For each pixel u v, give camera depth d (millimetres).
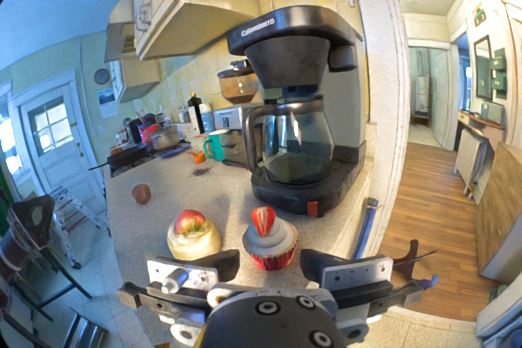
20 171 868
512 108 424
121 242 255
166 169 596
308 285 174
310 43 194
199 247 205
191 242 205
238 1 397
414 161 2210
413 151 2550
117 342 511
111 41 595
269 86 251
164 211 346
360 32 336
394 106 357
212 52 704
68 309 555
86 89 1533
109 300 798
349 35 210
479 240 663
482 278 444
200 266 83
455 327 325
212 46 688
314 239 236
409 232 1127
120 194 450
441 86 2358
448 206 1204
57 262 579
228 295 61
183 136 1073
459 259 696
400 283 782
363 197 382
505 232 347
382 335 536
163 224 304
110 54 739
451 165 1862
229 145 468
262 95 637
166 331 122
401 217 1306
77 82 1387
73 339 346
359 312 59
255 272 199
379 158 438
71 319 490
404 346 418
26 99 754
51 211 147
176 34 487
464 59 2682
